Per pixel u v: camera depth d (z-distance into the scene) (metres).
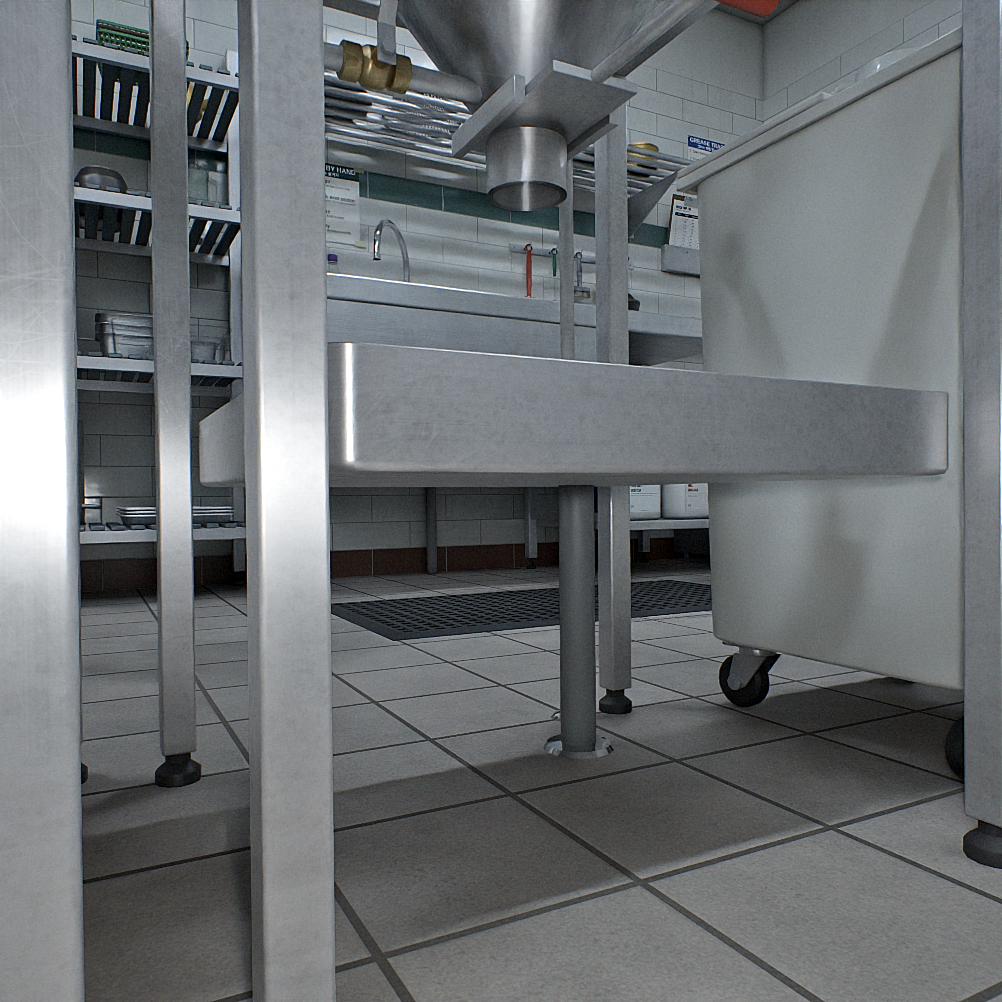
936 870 0.601
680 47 3.656
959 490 0.766
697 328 2.804
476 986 0.464
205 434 0.747
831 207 0.883
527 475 0.508
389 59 0.618
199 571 2.708
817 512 0.914
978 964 0.480
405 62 0.643
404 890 0.578
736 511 1.027
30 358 0.260
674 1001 0.448
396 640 1.606
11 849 0.258
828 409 0.554
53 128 0.262
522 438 0.442
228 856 0.637
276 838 0.350
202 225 2.400
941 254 0.773
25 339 0.259
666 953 0.495
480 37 0.652
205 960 0.493
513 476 0.527
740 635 1.028
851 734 0.945
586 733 0.889
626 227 1.049
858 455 0.569
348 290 2.222
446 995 0.455
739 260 1.007
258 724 0.352
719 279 1.040
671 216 3.565
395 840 0.664
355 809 0.731
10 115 0.257
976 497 0.615
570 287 1.018
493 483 0.755
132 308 2.608
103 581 2.573
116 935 0.522
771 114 3.850
